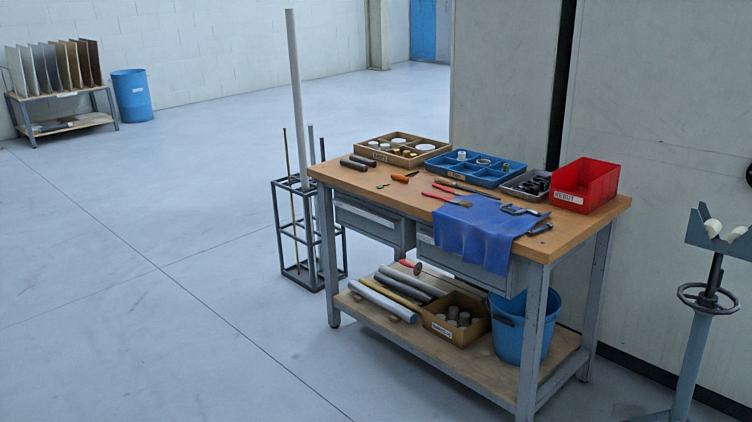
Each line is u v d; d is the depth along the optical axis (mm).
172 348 2669
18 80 5832
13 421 2261
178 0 7171
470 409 2243
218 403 2319
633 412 2201
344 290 2729
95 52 6152
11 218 4179
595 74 2083
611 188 1982
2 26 5935
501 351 2186
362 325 2792
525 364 1900
